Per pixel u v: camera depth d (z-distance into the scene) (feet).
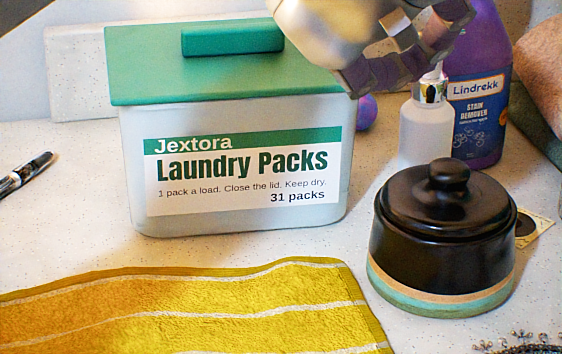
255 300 3.067
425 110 3.302
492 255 3.010
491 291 3.052
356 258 3.289
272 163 3.269
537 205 3.510
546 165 3.693
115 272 3.183
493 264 3.022
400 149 3.388
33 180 3.606
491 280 3.036
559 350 2.957
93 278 3.161
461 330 3.038
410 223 2.987
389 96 4.052
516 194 3.558
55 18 3.787
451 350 2.974
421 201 3.048
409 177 3.145
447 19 2.652
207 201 3.302
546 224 3.417
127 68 3.234
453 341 3.002
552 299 3.144
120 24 3.792
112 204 3.502
